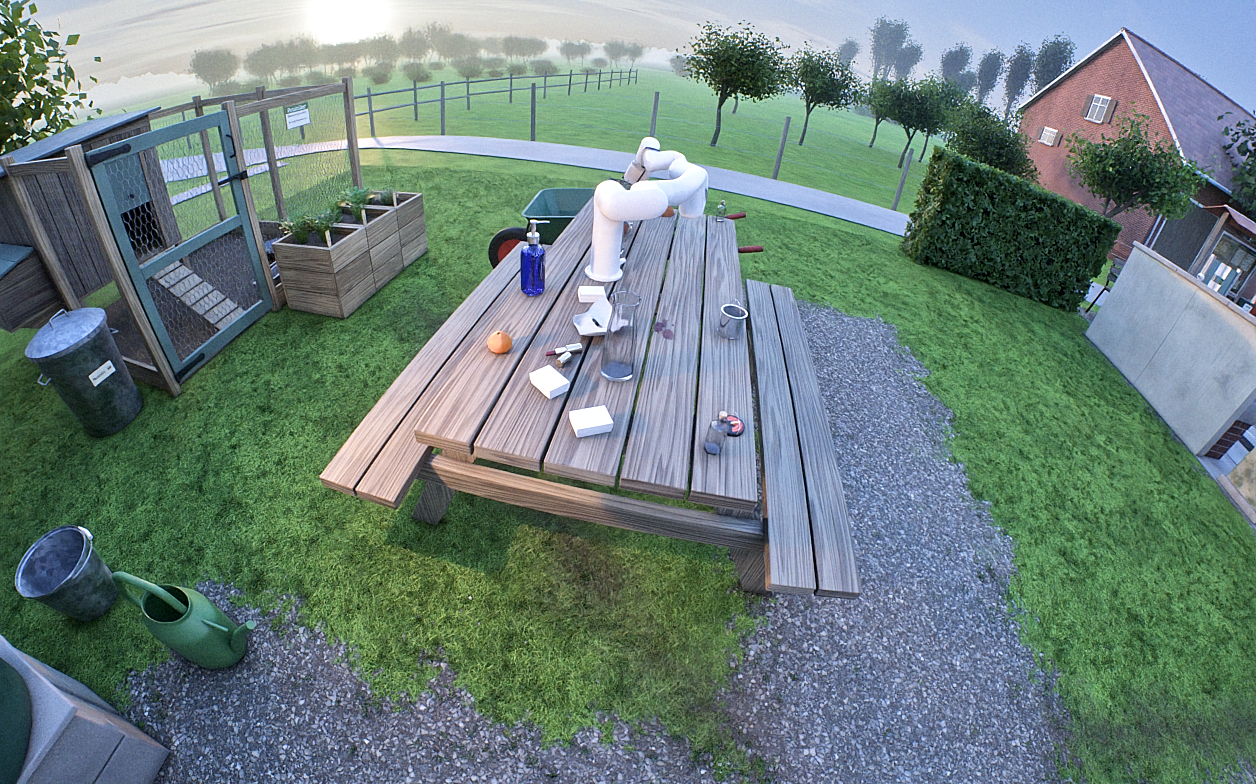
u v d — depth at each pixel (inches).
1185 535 67.97
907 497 74.59
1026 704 44.29
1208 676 42.13
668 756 41.66
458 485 51.35
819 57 483.06
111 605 39.47
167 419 66.57
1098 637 51.04
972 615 56.11
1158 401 111.71
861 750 41.99
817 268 152.01
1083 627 52.81
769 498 49.82
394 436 50.51
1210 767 31.49
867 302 136.29
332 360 86.47
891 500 73.81
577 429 37.11
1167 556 63.43
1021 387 109.76
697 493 34.94
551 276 59.35
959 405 98.74
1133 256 127.03
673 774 40.11
